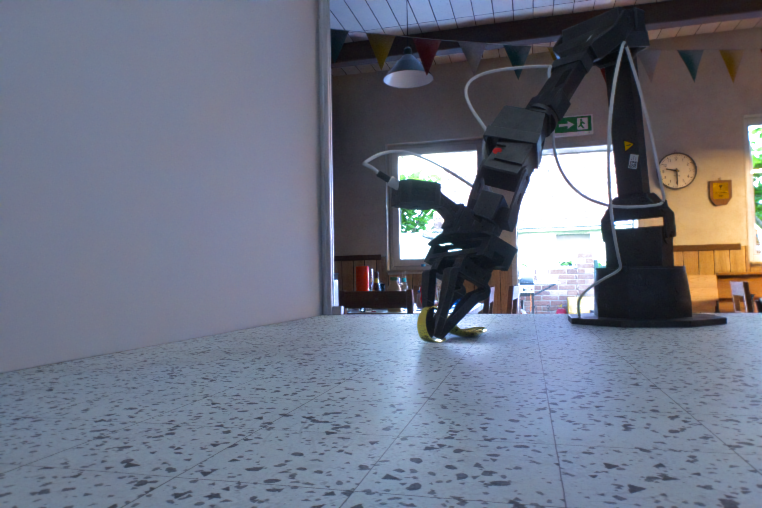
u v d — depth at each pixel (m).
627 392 0.337
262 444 0.243
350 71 5.336
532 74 4.982
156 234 0.654
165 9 0.683
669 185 4.647
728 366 0.425
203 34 0.763
